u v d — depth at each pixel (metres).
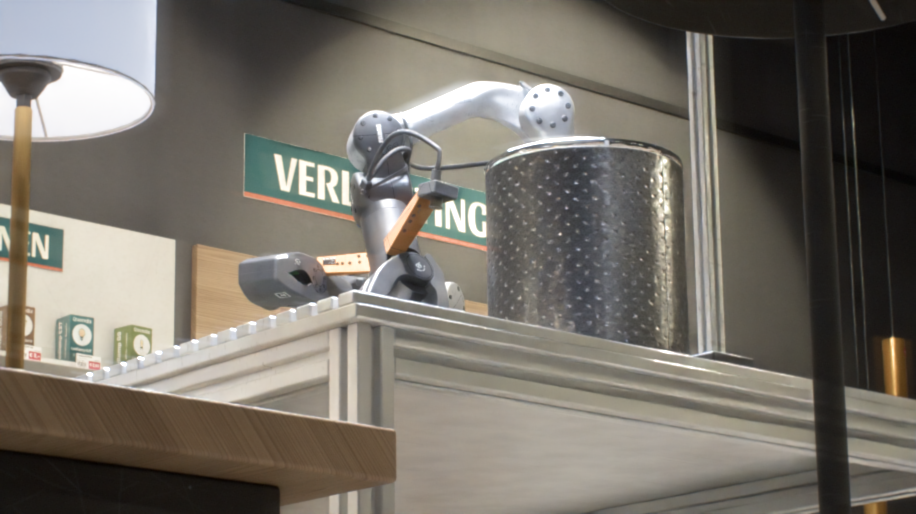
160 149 5.823
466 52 6.562
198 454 1.669
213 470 1.724
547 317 2.725
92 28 1.831
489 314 2.811
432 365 2.204
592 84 6.871
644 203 2.765
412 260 2.993
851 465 2.857
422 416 2.569
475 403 2.507
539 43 6.777
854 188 7.598
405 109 6.386
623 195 2.755
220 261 5.848
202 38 5.978
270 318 2.243
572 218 2.744
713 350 2.483
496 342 2.248
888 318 7.580
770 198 7.314
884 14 1.198
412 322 2.185
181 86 5.904
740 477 2.945
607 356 2.338
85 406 1.614
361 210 3.074
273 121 6.076
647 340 2.723
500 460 2.819
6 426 1.572
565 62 6.833
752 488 2.969
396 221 3.042
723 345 2.494
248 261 3.353
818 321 1.067
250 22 6.091
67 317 5.445
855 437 2.584
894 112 7.818
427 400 2.490
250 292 3.361
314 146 6.150
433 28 6.514
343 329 2.178
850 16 1.205
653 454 2.793
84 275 5.582
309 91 6.176
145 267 5.702
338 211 6.155
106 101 1.986
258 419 1.708
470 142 6.520
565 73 6.806
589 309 2.715
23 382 1.585
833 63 7.656
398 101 6.375
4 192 5.505
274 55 6.122
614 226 2.742
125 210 5.719
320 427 1.743
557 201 2.754
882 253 7.627
